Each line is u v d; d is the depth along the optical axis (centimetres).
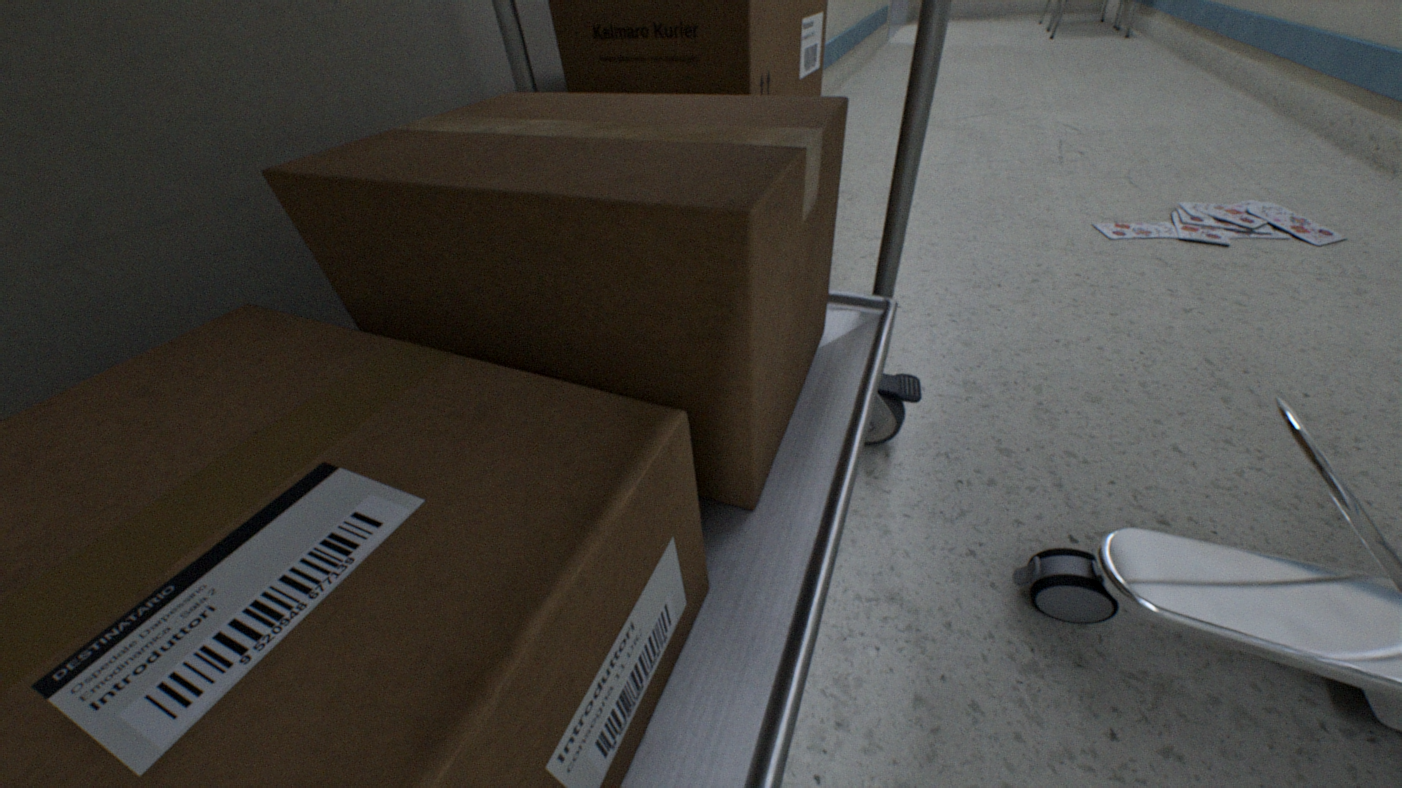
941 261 114.6
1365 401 74.2
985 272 109.6
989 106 221.9
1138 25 359.1
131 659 16.2
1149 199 134.8
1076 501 63.7
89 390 27.8
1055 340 89.6
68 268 36.0
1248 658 49.0
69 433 25.1
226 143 42.6
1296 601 42.9
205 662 16.0
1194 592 43.9
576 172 30.3
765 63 62.7
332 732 14.3
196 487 21.8
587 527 19.1
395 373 27.4
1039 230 124.0
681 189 27.0
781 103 41.8
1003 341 90.2
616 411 24.1
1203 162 154.0
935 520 62.8
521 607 16.8
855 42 272.2
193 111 40.3
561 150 34.3
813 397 49.7
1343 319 89.7
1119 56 296.4
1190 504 62.5
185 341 31.3
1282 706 45.8
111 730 14.6
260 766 13.8
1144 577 45.2
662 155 32.1
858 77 291.1
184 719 14.7
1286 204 127.7
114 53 36.0
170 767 13.9
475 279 34.0
